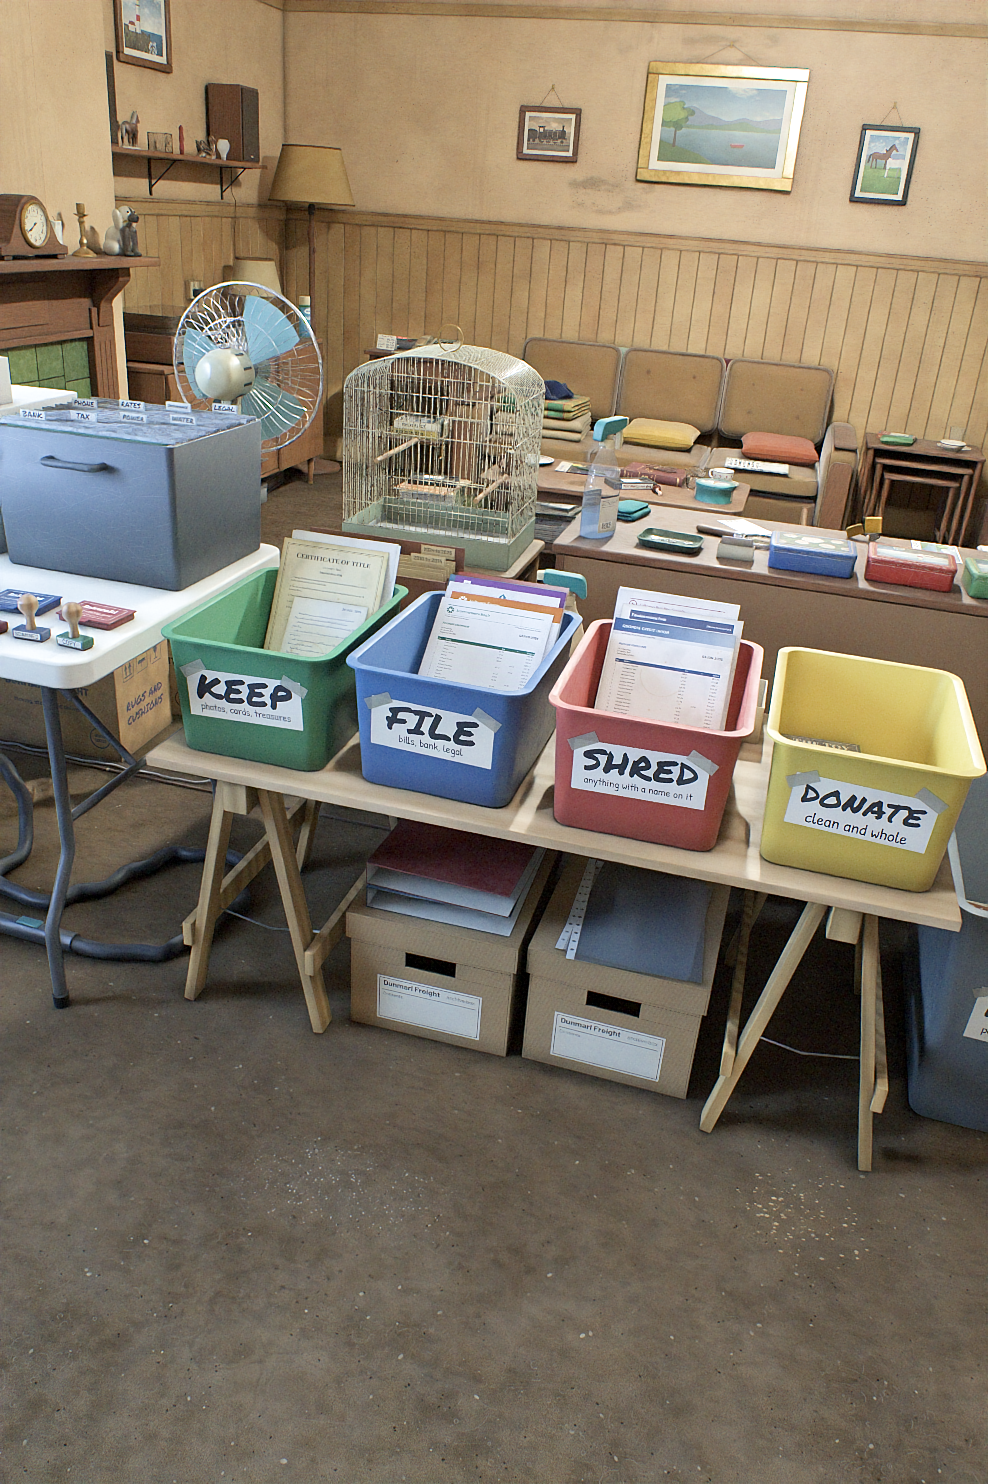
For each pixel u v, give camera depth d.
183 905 2.321
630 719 1.528
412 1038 1.999
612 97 5.262
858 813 1.520
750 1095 1.924
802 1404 1.411
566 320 5.744
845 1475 1.330
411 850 1.948
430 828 2.022
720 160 5.227
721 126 5.171
